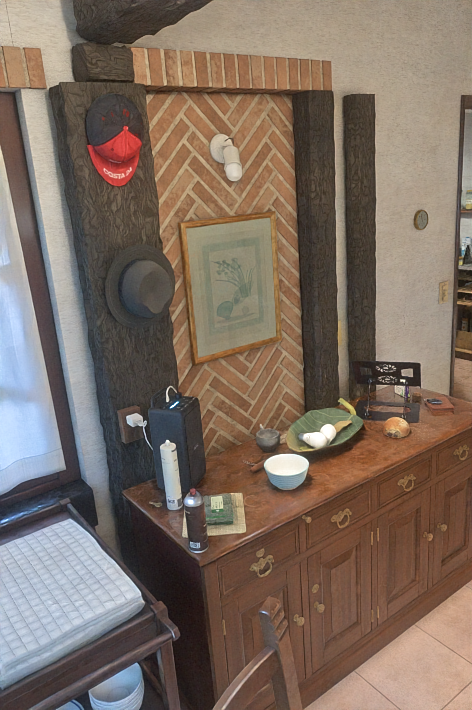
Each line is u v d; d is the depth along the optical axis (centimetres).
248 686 110.5
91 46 169.9
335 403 266.7
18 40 168.8
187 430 184.0
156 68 184.0
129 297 182.2
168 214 207.4
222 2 205.0
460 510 239.5
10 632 132.8
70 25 176.5
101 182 178.0
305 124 227.5
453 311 326.9
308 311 252.4
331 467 199.7
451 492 233.1
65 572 152.5
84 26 164.1
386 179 273.5
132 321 192.8
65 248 189.2
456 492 235.1
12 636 131.5
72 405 203.9
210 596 163.9
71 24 176.6
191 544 159.2
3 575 152.7
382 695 202.3
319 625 197.3
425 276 306.4
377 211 274.3
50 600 142.3
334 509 189.1
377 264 281.8
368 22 247.4
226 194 220.3
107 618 138.0
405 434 216.9
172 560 177.8
